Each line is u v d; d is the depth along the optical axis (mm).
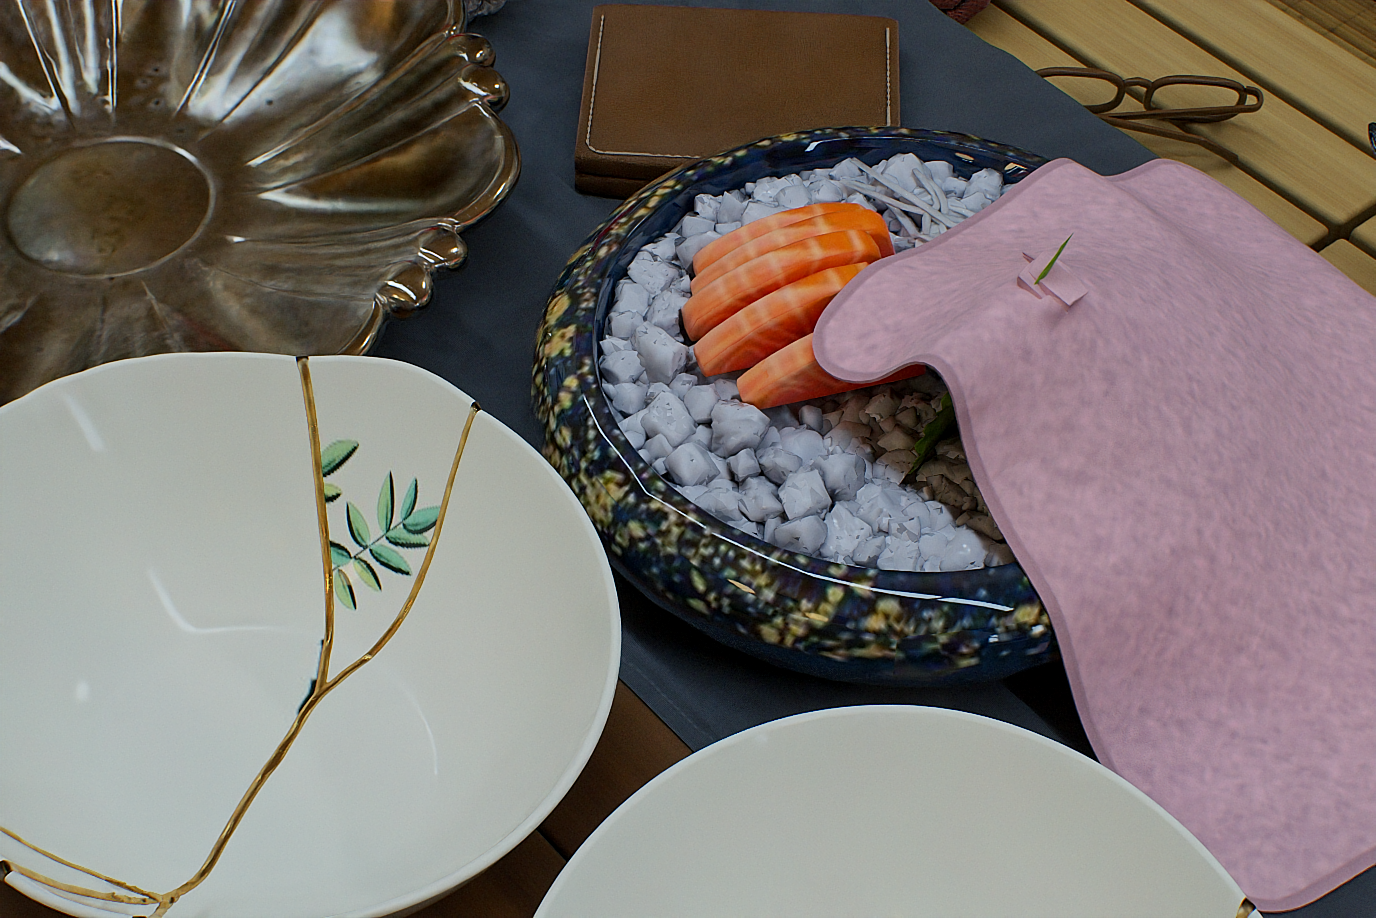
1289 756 651
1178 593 647
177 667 656
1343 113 1319
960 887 584
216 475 663
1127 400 647
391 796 628
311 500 664
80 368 718
